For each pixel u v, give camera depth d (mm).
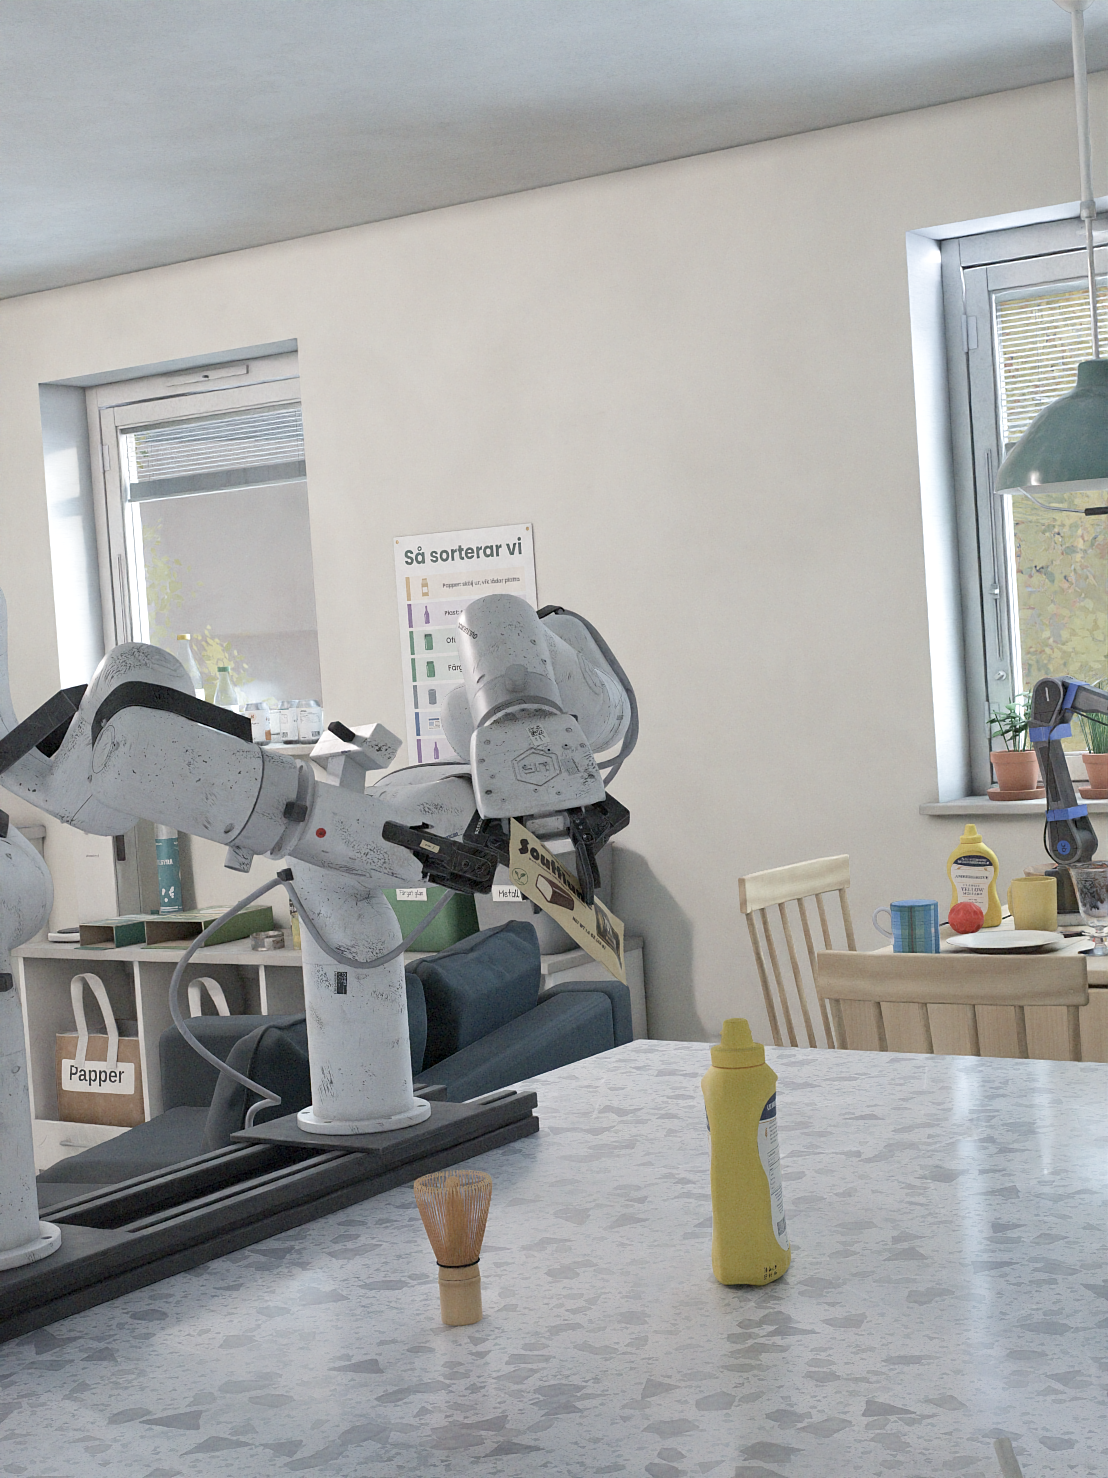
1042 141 4534
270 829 1551
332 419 5621
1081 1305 1527
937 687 4778
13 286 6057
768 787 4997
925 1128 2092
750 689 5005
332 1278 1718
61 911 6299
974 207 4626
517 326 5287
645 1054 2561
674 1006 5178
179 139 4511
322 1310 1635
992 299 4818
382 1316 1610
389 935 2047
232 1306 1661
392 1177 1991
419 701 5525
